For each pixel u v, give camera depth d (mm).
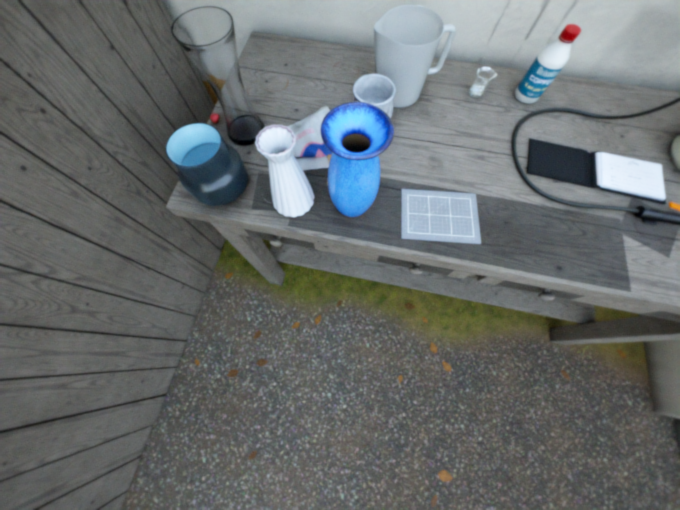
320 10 817
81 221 743
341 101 778
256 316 1417
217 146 639
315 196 671
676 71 773
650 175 675
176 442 1227
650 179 671
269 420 1256
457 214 650
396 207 660
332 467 1194
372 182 521
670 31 698
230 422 1254
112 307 896
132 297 965
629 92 788
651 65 772
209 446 1222
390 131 440
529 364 1335
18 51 556
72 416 830
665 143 724
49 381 745
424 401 1281
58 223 689
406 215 649
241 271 1500
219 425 1250
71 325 774
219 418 1259
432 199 664
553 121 751
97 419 920
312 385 1306
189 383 1310
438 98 781
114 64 747
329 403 1279
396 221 647
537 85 720
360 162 471
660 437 1230
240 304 1438
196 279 1331
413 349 1360
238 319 1412
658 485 1170
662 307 599
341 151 427
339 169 494
